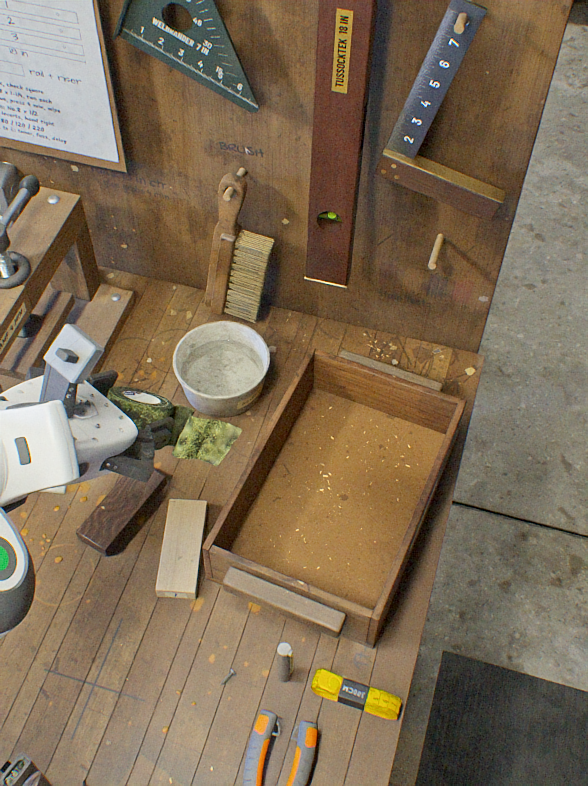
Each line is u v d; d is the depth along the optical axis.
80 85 1.097
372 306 1.310
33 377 0.881
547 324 2.484
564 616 2.015
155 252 1.358
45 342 1.218
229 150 1.161
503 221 1.121
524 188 2.785
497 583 2.060
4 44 1.082
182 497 1.189
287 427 1.216
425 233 1.173
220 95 1.044
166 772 0.997
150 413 0.911
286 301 1.357
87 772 0.997
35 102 1.139
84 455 0.795
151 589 1.117
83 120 1.139
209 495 1.190
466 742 1.861
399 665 1.063
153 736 1.018
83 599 1.110
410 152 1.031
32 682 1.053
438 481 1.179
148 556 1.142
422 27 0.953
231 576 1.049
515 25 0.922
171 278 1.394
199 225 1.285
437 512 1.176
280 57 1.032
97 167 1.254
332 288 1.306
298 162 1.143
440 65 0.937
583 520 2.149
